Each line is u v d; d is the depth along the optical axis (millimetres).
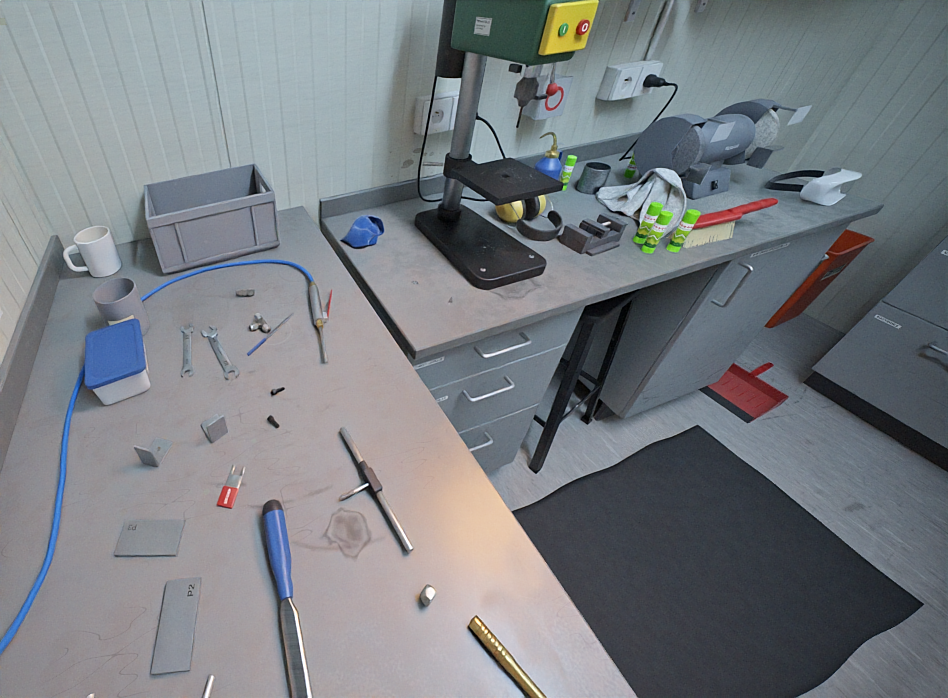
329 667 410
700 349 1353
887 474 1388
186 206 1080
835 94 1729
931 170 1561
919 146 1575
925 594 1135
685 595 1162
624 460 1471
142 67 898
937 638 1064
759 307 1312
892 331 1387
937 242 1584
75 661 426
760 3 1336
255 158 1091
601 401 1679
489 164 957
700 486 1389
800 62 1552
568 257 1012
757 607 1131
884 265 1722
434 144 1243
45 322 853
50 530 530
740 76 1492
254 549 498
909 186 1618
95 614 456
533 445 1548
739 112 1192
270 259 996
